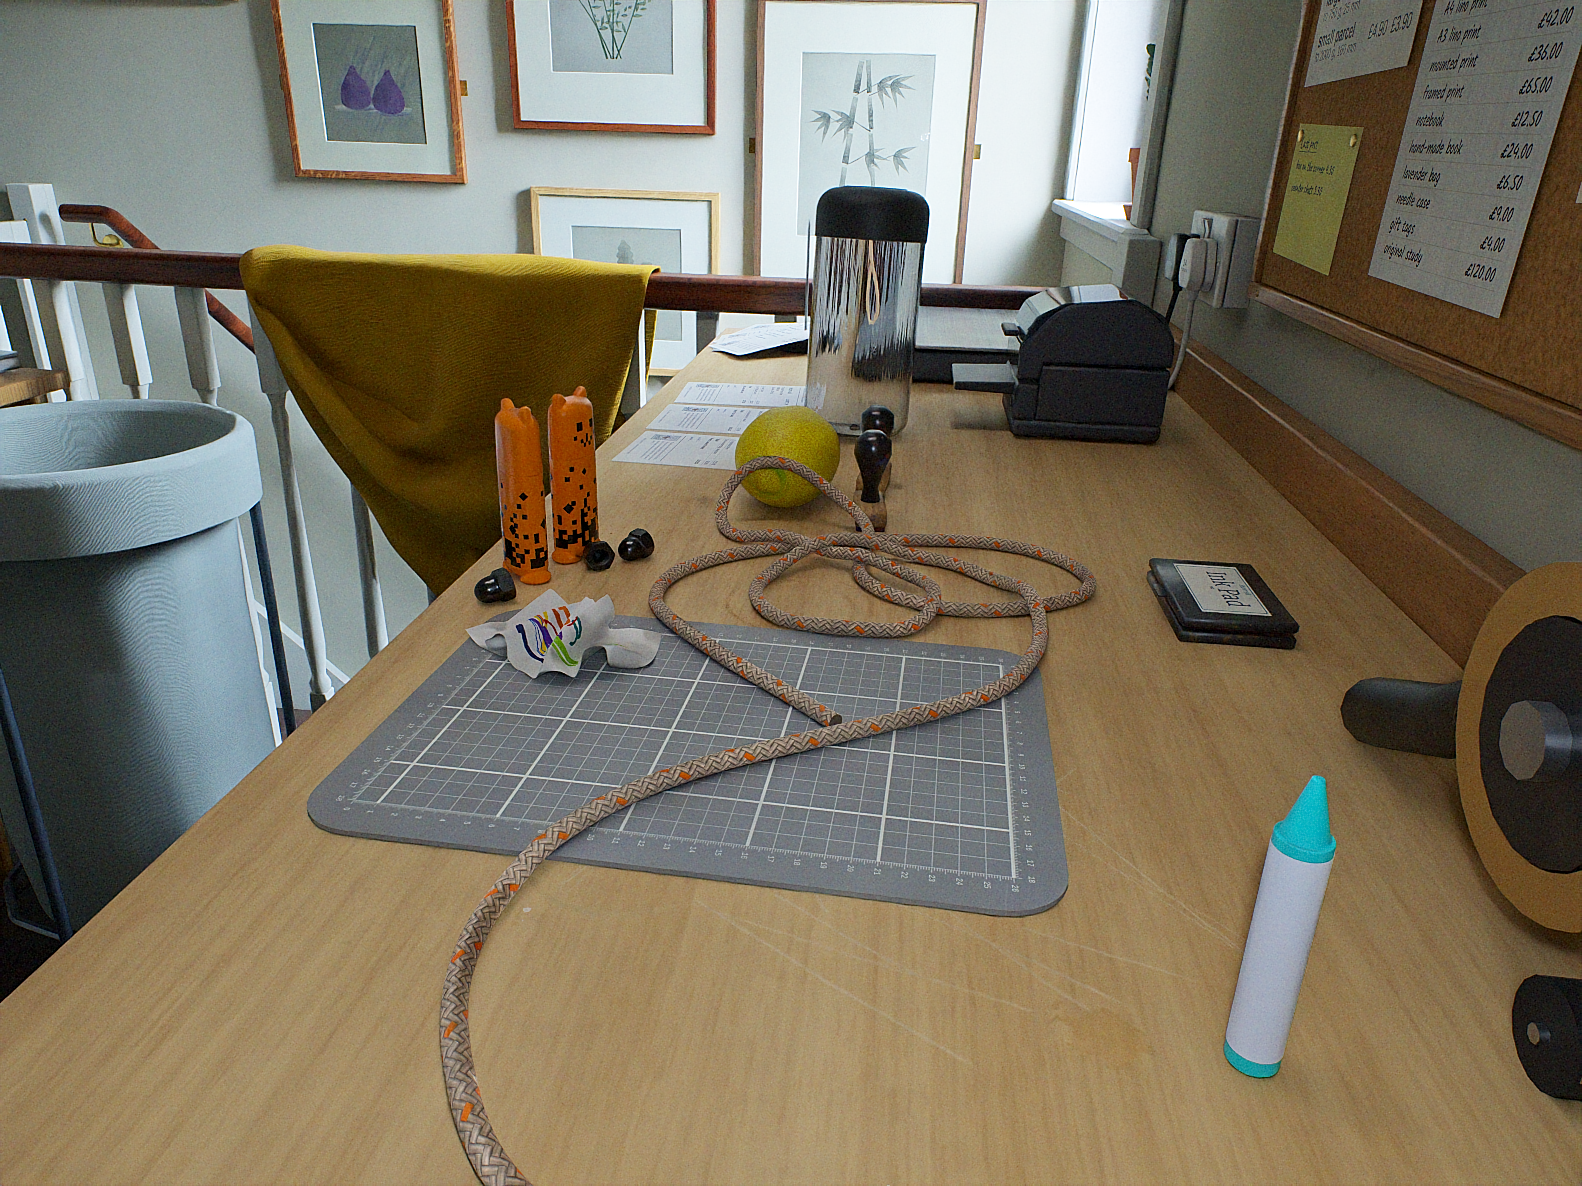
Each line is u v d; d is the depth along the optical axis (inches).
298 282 65.43
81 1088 12.19
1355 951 14.79
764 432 30.62
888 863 16.10
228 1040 12.86
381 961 14.11
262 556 61.92
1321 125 35.13
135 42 99.48
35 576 52.28
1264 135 42.71
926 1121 12.02
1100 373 38.91
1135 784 18.50
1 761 57.40
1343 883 16.16
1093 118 90.64
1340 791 18.48
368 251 104.00
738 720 19.95
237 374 110.26
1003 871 16.00
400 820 16.80
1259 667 22.85
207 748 59.53
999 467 36.62
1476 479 25.30
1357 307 31.29
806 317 56.18
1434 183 27.04
